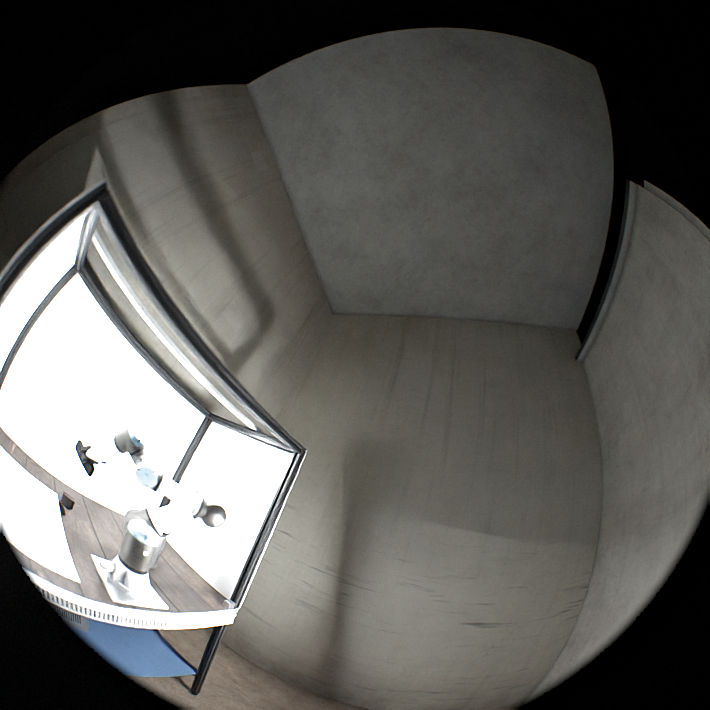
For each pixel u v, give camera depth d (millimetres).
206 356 458
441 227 1372
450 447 1242
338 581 877
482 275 1511
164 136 568
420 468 1213
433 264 1603
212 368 473
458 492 1060
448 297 1764
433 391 1518
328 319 2284
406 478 1197
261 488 772
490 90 561
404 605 717
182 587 385
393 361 1772
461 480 1098
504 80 462
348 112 944
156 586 300
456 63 494
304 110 971
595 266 1004
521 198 997
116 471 582
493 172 962
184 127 635
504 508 913
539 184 871
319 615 741
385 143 1059
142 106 356
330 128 1053
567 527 677
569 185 758
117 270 386
